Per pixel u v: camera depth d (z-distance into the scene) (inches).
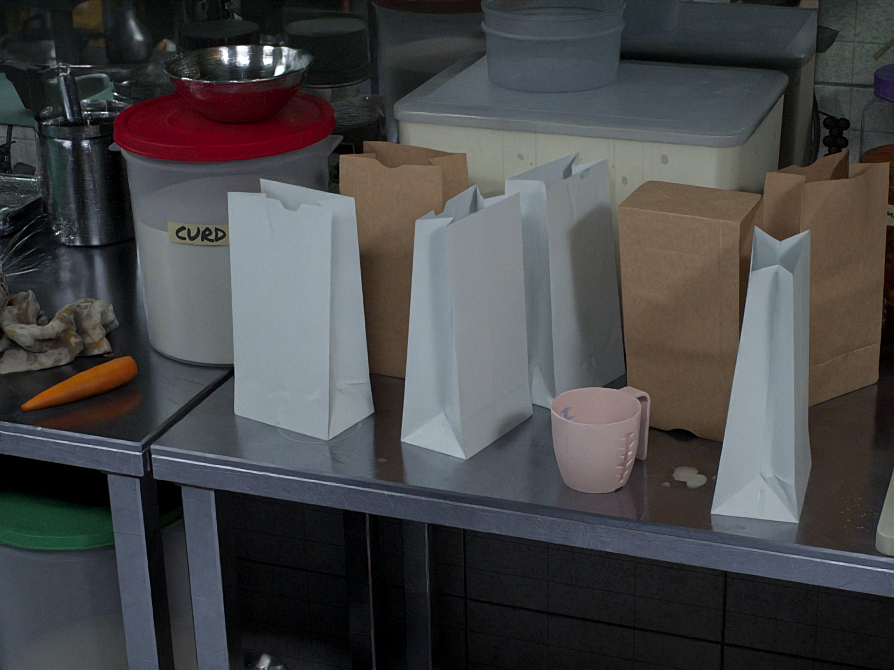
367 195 77.03
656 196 70.75
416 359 71.76
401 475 70.53
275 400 74.69
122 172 95.45
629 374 73.27
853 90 85.12
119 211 95.98
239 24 89.39
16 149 103.89
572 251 74.58
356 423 75.03
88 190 94.89
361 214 77.47
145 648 78.94
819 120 86.26
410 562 100.83
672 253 69.67
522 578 102.34
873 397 76.07
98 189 94.98
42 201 97.02
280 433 74.33
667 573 98.76
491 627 104.39
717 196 70.38
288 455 72.42
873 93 84.83
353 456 72.18
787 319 63.64
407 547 100.52
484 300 71.18
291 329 73.21
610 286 77.32
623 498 68.27
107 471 75.69
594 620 101.71
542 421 74.74
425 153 78.14
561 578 101.39
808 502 67.58
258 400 75.22
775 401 65.54
